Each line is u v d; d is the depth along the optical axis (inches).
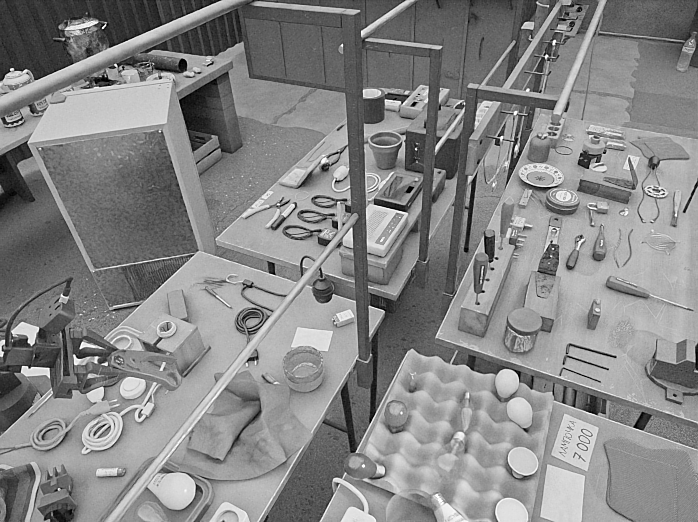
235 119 130.47
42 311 30.84
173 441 21.59
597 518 33.12
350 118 29.30
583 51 39.30
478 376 41.06
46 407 41.51
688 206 57.74
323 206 62.15
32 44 124.50
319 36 151.69
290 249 56.34
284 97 159.44
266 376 42.34
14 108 17.89
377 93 78.88
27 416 40.91
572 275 51.28
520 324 42.35
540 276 48.68
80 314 90.84
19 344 31.03
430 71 40.65
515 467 33.85
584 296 48.99
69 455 38.17
